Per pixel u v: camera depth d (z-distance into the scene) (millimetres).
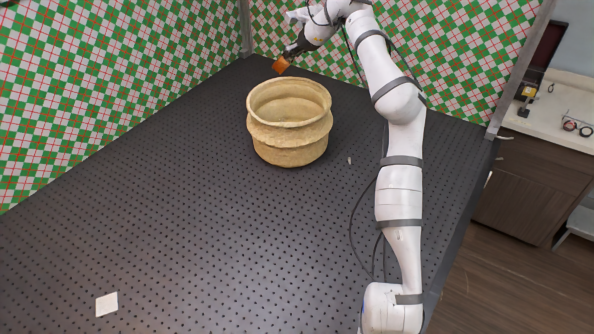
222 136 1532
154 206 1275
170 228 1209
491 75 1418
